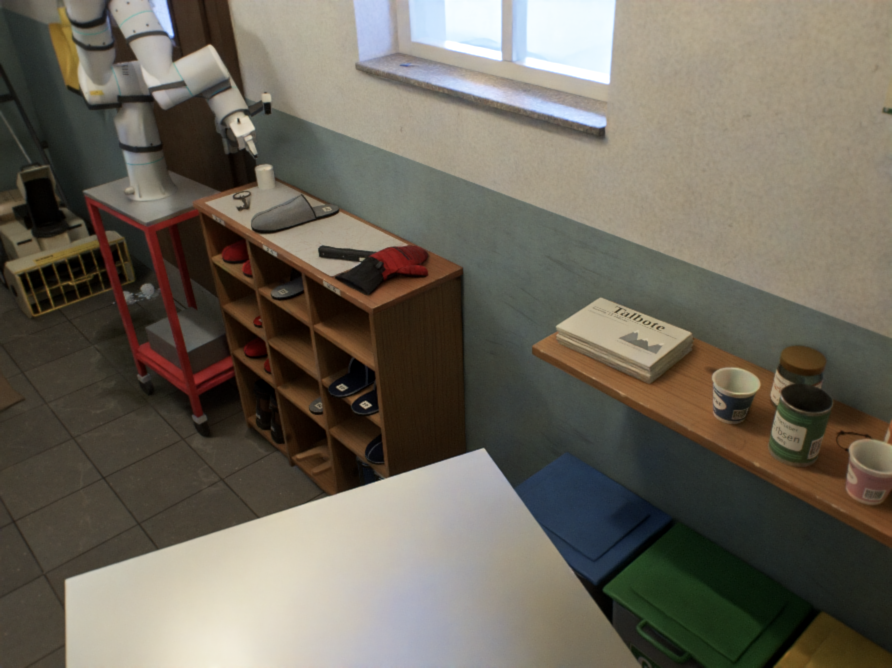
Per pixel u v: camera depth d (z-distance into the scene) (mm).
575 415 1915
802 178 1252
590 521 1754
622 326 1507
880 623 1471
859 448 1161
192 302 3148
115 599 997
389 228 2219
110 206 2580
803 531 1524
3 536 2521
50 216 3806
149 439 2908
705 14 1269
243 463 2776
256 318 2552
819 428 1180
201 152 2846
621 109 1464
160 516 2570
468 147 1831
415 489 1145
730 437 1283
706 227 1424
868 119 1143
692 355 1486
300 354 2383
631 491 1851
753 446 1263
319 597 988
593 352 1470
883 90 1113
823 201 1241
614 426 1822
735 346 1477
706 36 1282
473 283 2020
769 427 1301
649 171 1471
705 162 1374
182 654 925
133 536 2500
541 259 1790
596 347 1468
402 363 2024
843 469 1211
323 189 2415
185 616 971
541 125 1631
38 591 2327
